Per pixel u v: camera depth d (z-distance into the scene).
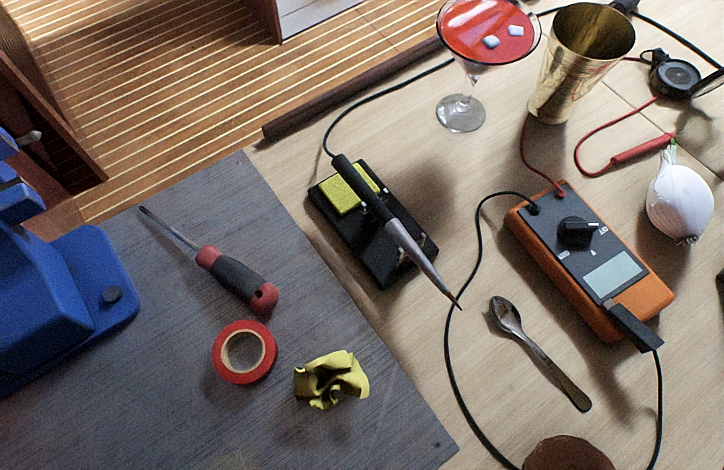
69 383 0.449
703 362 0.458
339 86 0.586
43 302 0.410
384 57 1.829
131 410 0.438
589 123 0.587
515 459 0.421
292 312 0.479
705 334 0.471
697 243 0.515
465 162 0.562
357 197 0.516
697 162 0.561
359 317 0.477
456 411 0.439
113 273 0.483
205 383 0.449
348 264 0.505
